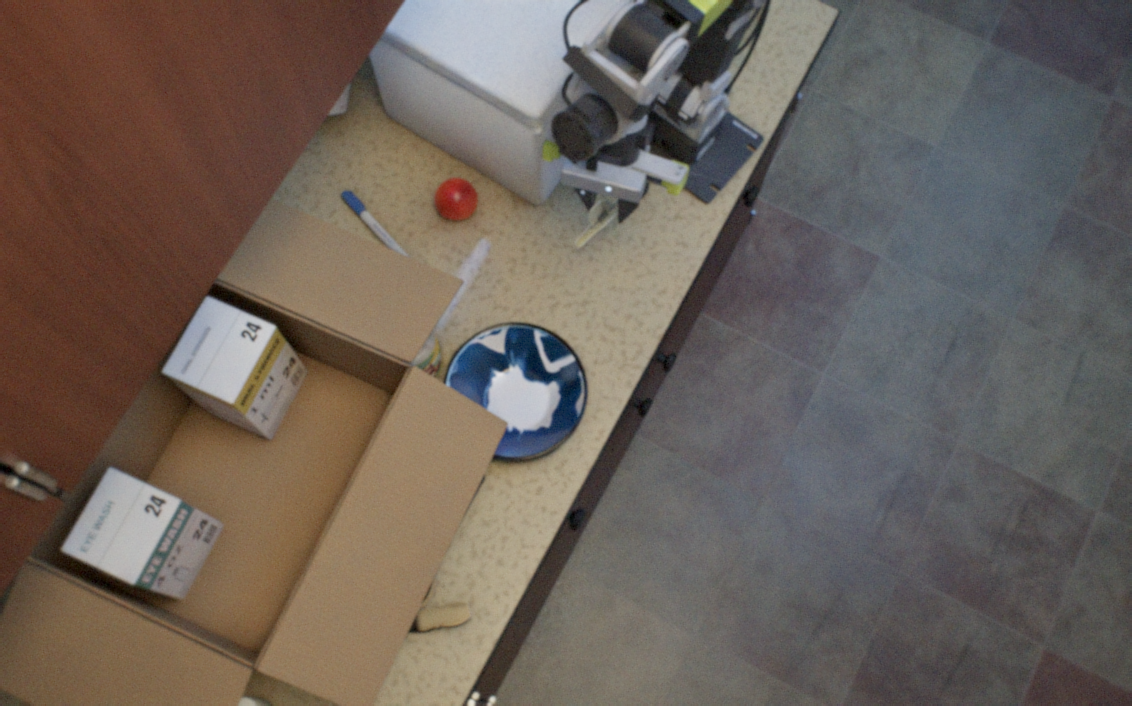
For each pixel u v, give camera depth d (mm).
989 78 2642
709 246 1537
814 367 2429
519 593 1398
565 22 1225
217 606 1382
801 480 2356
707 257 1533
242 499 1421
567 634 2259
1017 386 2420
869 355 2438
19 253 698
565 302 1512
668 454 2370
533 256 1531
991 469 2366
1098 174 2571
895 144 2589
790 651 2253
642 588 2287
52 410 819
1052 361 2437
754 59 1624
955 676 2241
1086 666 2249
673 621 2268
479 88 1335
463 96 1380
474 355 1457
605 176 1252
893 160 2577
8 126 635
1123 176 2570
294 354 1396
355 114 1593
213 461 1436
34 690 1216
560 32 1348
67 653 1210
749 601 2281
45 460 843
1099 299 2480
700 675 2238
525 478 1440
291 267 1338
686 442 2378
